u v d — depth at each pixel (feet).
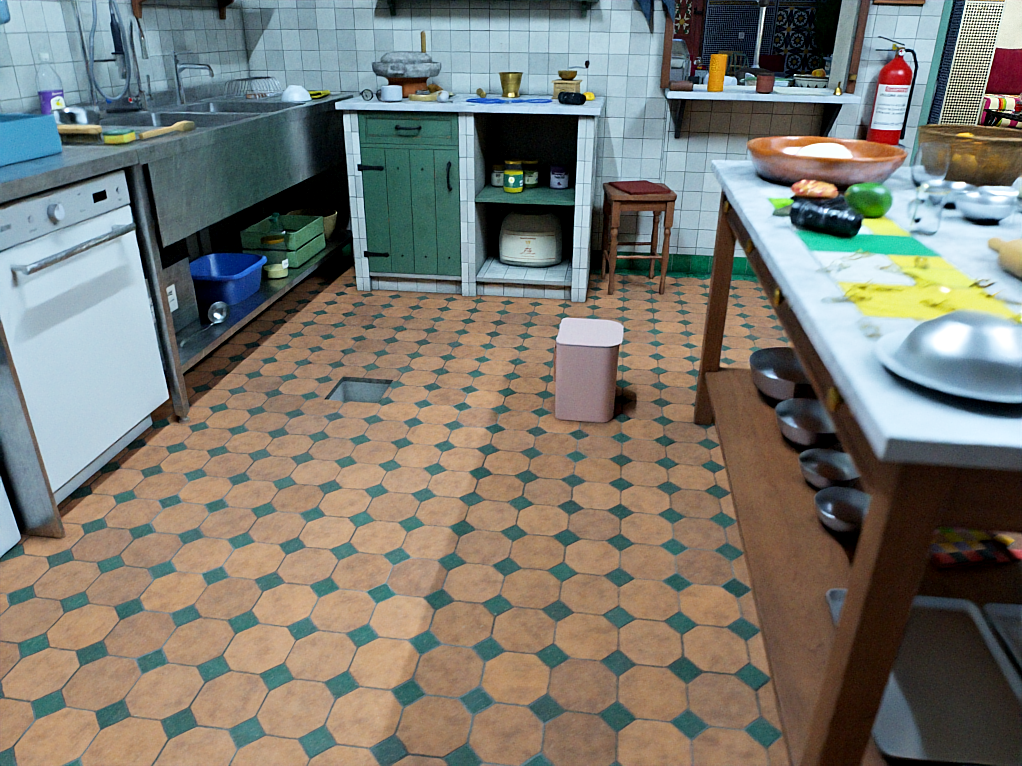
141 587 5.878
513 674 5.138
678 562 6.235
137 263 7.359
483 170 12.185
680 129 12.378
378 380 9.413
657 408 8.750
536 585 5.963
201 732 4.675
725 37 37.174
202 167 8.153
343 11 12.497
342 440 8.005
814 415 6.902
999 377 2.583
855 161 5.847
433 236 11.933
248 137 9.127
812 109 12.192
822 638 4.565
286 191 13.959
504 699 4.944
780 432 6.902
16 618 5.543
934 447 2.415
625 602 5.795
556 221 12.472
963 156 6.215
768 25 36.692
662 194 11.758
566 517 6.794
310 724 4.745
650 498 7.080
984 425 2.485
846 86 11.860
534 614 5.668
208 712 4.814
